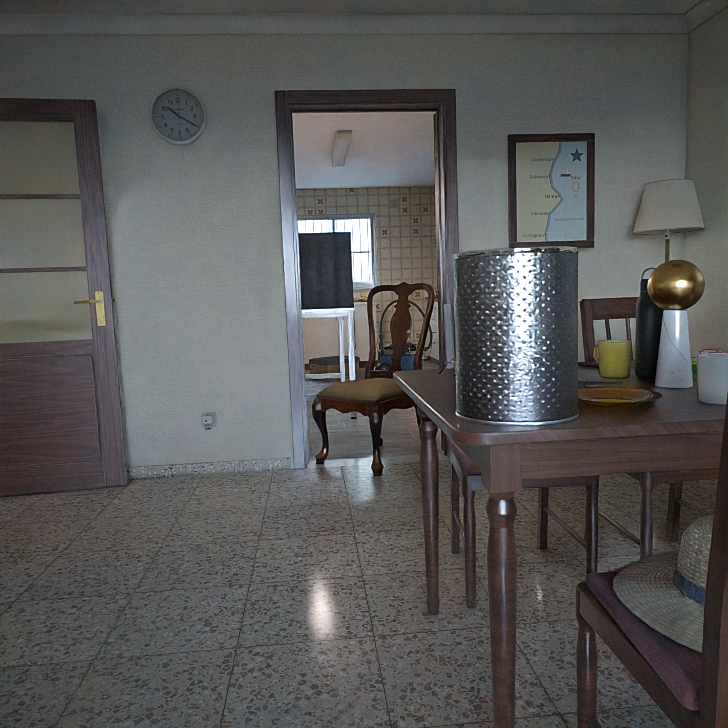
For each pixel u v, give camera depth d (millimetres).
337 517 2808
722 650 761
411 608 1974
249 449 3593
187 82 3342
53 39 3260
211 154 3394
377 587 2124
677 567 1040
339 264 4838
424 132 5828
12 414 3254
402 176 7985
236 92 3370
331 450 4029
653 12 3434
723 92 3281
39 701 1579
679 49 3559
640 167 3615
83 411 3321
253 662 1713
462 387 1169
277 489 3251
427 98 3451
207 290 3472
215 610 2008
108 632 1898
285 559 2379
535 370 1086
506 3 3259
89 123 3179
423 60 3439
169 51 3317
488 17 3395
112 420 3354
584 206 3596
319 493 3159
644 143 3601
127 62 3304
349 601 2034
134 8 3160
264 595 2097
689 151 3593
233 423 3568
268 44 3358
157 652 1780
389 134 5853
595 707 1191
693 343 3641
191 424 3547
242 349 3526
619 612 1032
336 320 8335
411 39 3421
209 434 3563
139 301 3446
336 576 2219
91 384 3314
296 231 3568
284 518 2821
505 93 3499
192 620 1951
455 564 2280
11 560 2467
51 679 1670
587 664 1175
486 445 1060
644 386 1470
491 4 3264
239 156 3408
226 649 1782
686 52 3565
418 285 3828
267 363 3547
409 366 7454
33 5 3088
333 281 4840
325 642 1799
